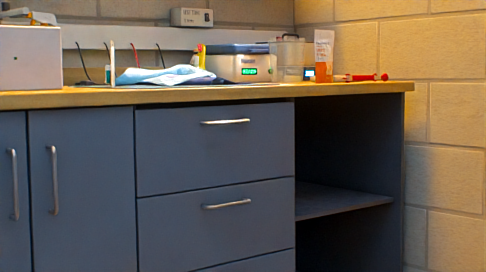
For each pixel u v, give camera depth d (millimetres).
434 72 2373
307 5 2829
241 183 1947
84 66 2203
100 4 2327
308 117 2754
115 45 2313
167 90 1743
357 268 2602
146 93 1705
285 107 2022
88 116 1627
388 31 2515
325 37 2199
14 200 1490
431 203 2418
